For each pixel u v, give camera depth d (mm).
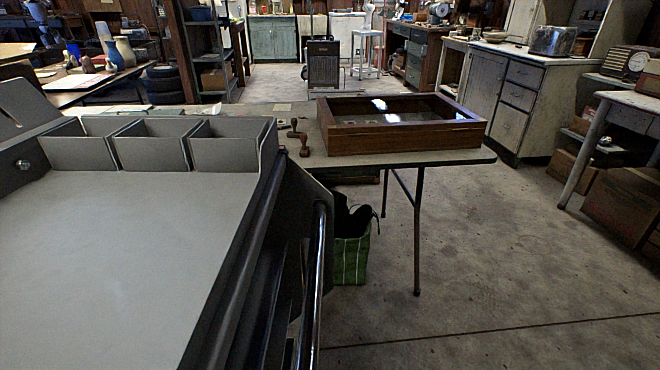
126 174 493
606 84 2286
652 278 1590
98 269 321
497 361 1227
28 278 311
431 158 1074
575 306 1445
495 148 2954
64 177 485
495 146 2993
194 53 4071
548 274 1612
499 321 1378
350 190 2310
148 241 358
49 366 237
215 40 4356
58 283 305
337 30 6335
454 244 1807
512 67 2502
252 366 489
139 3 6371
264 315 567
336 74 3967
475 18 3951
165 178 482
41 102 534
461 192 2288
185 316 274
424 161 1054
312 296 433
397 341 1301
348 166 1024
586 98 2326
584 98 2325
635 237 1749
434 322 1374
